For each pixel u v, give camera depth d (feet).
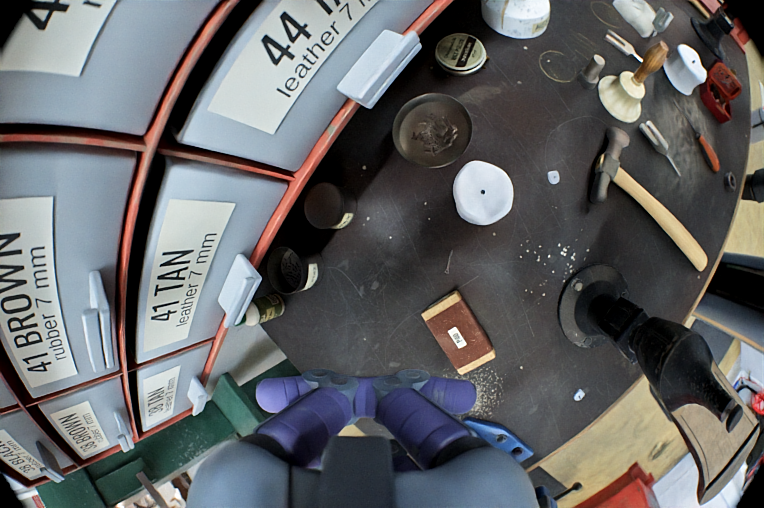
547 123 0.979
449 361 1.260
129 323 0.443
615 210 0.899
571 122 0.931
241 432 1.881
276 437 0.244
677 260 0.757
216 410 1.912
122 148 0.181
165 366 0.498
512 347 1.140
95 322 0.192
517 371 1.135
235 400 1.823
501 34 0.978
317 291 1.501
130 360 0.398
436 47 1.046
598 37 0.754
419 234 1.261
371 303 1.384
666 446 2.333
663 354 0.330
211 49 0.535
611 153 0.804
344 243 1.409
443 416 0.297
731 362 1.599
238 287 0.498
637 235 0.859
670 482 1.784
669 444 2.300
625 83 0.648
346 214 1.275
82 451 0.263
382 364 1.396
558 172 0.993
